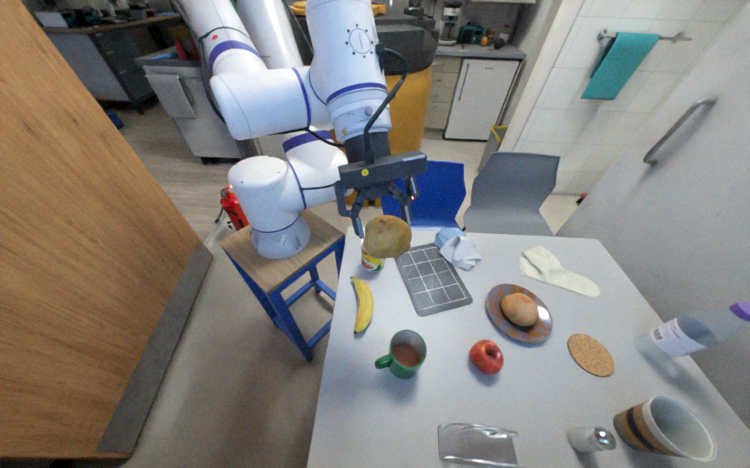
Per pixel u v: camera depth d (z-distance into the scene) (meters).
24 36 0.747
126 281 1.022
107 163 0.979
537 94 1.704
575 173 2.134
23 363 0.689
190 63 1.832
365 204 2.071
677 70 1.562
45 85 0.791
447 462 0.463
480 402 0.530
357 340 0.613
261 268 0.779
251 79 0.389
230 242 0.850
